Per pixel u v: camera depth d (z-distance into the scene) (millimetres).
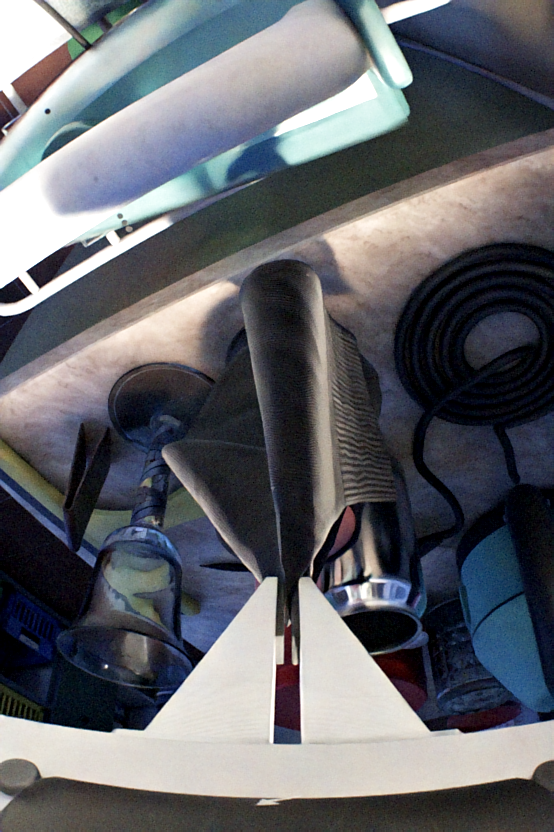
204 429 236
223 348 331
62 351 350
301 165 412
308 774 61
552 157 248
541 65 296
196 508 398
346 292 307
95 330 345
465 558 430
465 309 304
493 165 257
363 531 319
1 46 225
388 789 57
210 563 469
